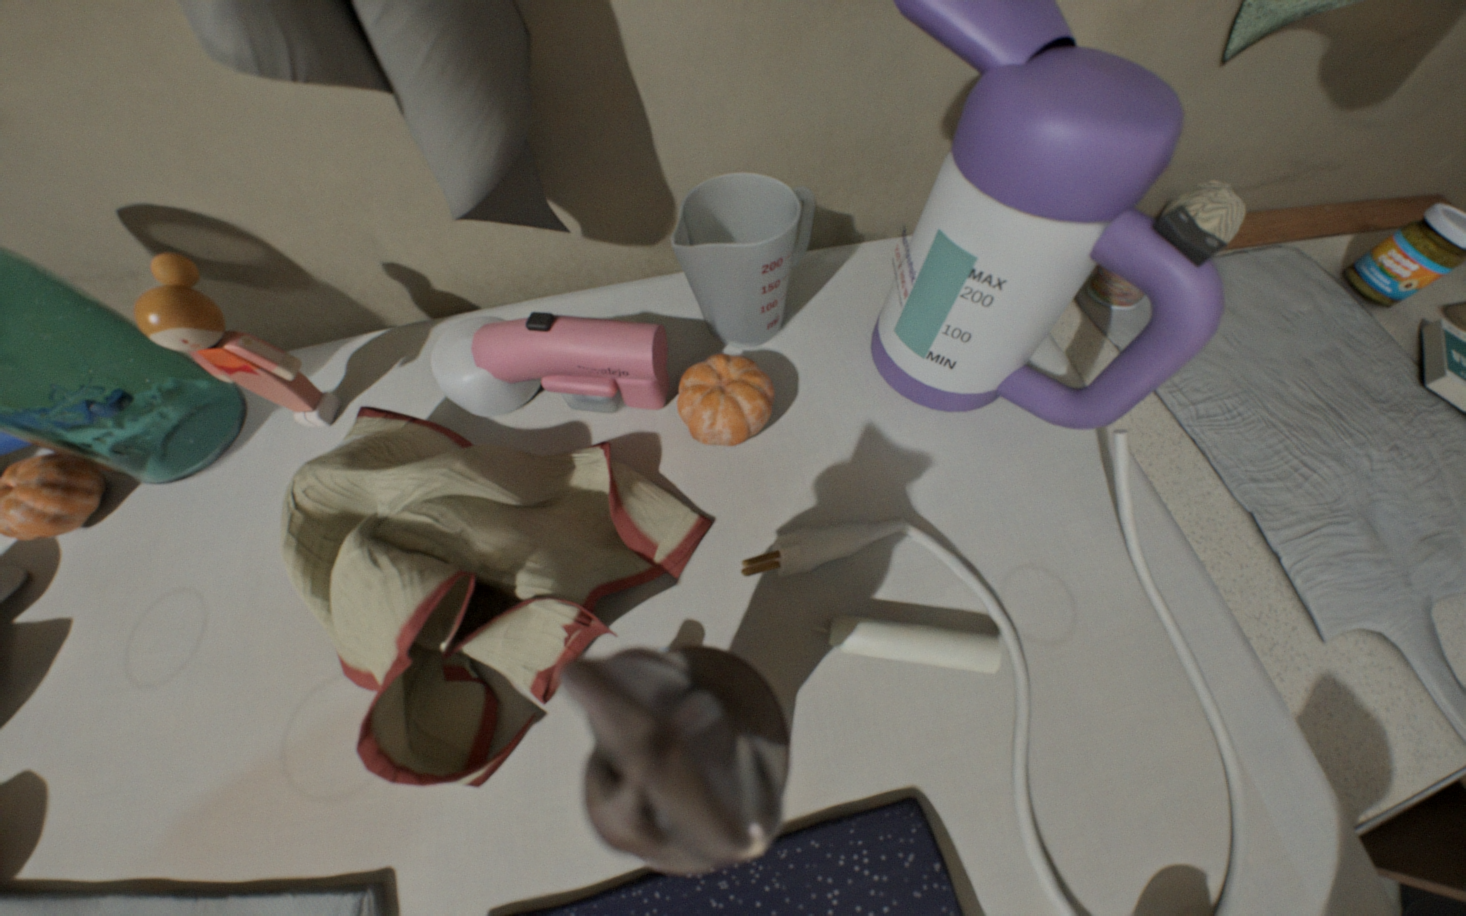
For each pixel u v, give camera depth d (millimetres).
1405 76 329
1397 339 368
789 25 239
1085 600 233
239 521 261
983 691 215
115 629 231
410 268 316
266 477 275
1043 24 158
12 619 233
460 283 337
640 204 315
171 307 197
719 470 272
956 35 165
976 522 254
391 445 233
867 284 342
